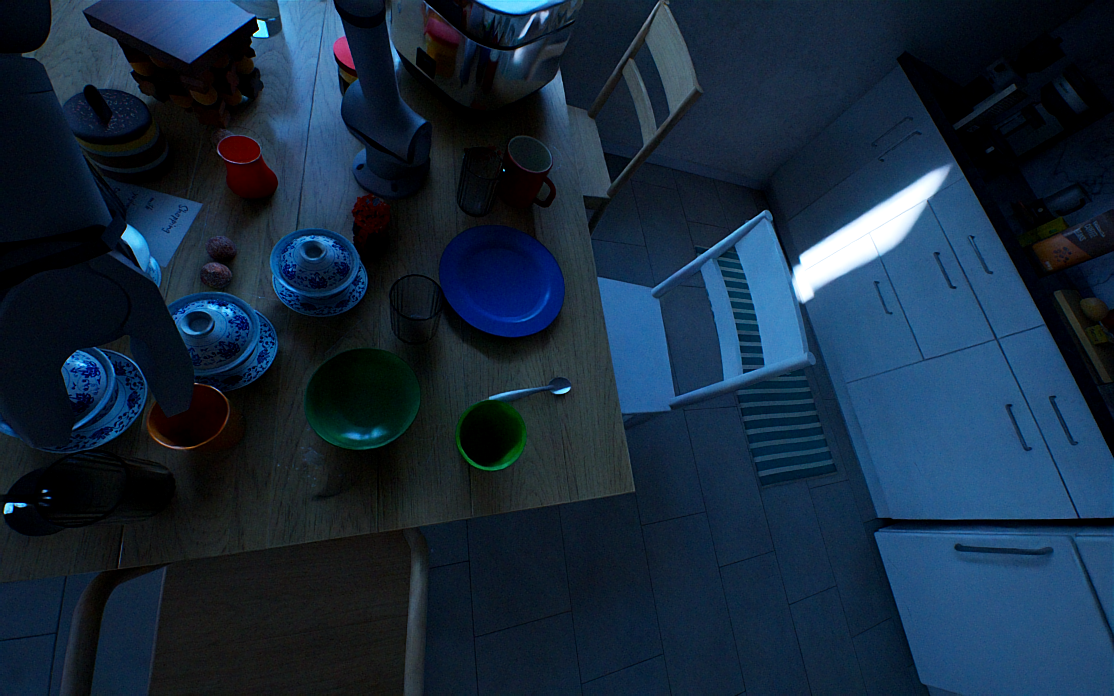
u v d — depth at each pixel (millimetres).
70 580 819
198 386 398
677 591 1369
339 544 617
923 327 1672
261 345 486
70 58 515
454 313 615
